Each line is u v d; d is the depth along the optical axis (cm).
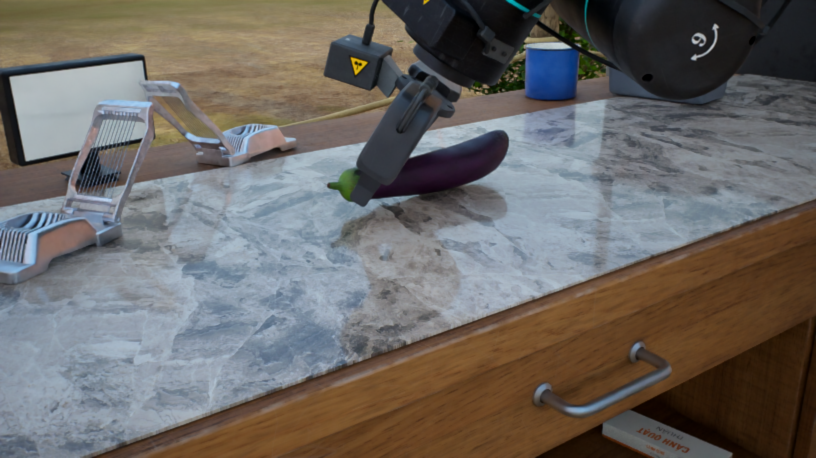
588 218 70.7
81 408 42.8
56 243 62.2
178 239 67.7
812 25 145.0
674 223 69.0
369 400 47.1
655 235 66.3
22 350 49.2
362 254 63.5
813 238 74.8
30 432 40.7
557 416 63.9
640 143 96.8
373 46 70.9
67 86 81.3
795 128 102.8
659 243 64.5
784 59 150.8
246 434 42.6
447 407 55.9
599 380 66.0
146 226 71.0
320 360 47.2
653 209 72.8
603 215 71.4
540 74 124.9
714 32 54.0
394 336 50.0
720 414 104.9
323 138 104.1
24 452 39.1
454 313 52.9
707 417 106.8
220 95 576.4
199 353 48.4
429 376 49.6
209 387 44.6
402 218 71.7
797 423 97.0
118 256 64.1
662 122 107.8
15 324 52.7
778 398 97.0
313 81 629.1
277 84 618.6
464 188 80.3
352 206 75.4
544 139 99.8
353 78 68.2
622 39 55.1
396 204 75.7
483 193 78.5
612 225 68.9
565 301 55.5
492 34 62.1
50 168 92.2
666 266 61.6
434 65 66.8
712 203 74.1
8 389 44.8
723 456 97.5
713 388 104.9
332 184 71.6
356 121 113.9
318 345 49.0
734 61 55.3
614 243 64.7
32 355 48.5
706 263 64.9
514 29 64.4
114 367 46.9
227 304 55.0
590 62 341.8
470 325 51.9
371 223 70.6
